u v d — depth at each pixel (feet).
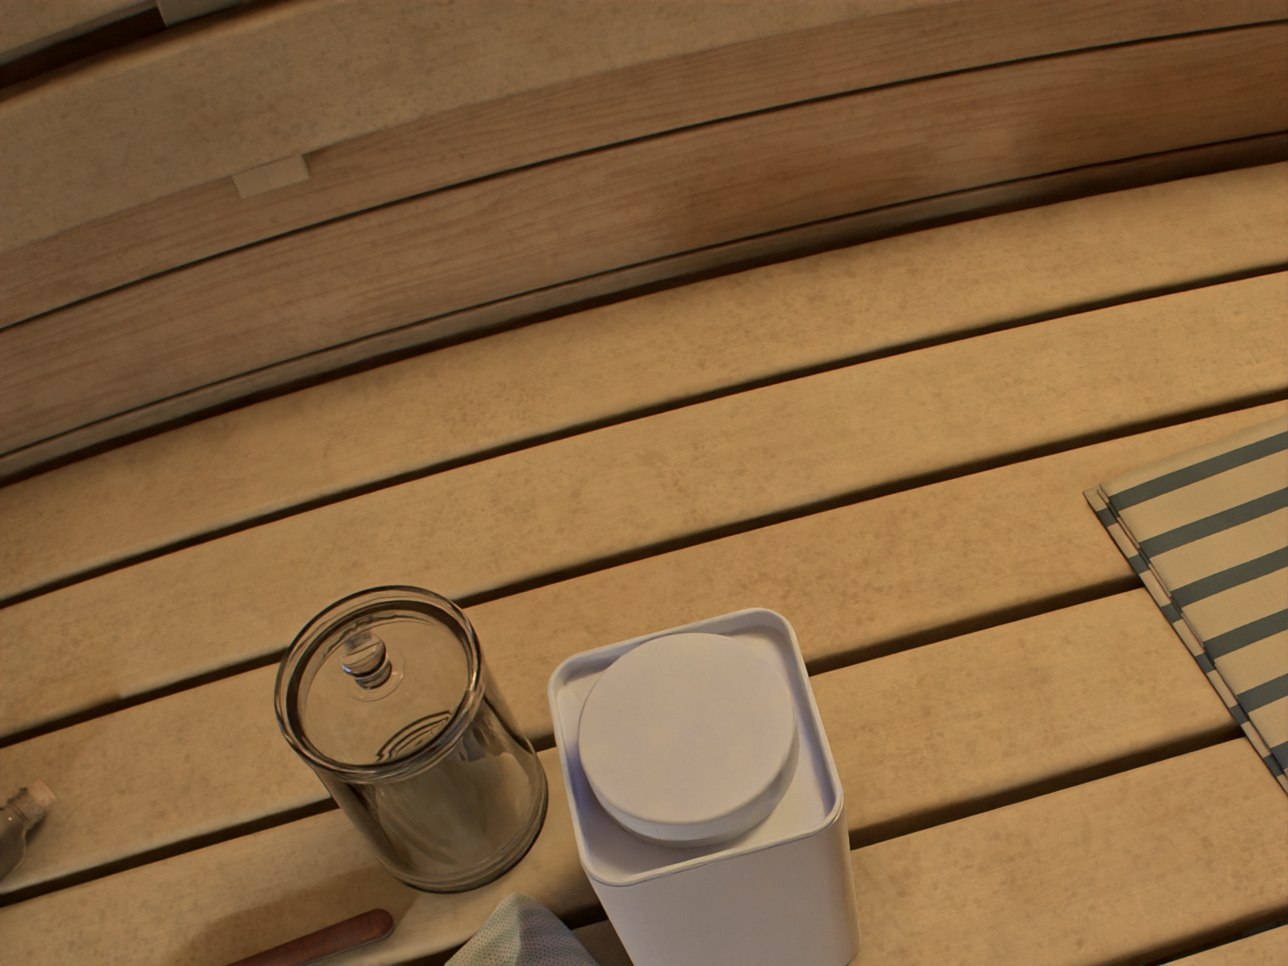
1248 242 2.878
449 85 2.165
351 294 2.627
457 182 2.495
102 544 2.554
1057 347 2.736
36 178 2.012
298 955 2.121
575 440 2.640
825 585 2.481
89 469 2.644
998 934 2.184
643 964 1.954
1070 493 2.570
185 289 2.472
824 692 2.382
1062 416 2.654
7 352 2.424
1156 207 2.926
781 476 2.593
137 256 2.370
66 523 2.582
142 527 2.570
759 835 1.766
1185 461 2.580
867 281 2.824
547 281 2.766
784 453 2.618
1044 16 2.567
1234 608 2.432
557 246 2.699
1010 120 2.767
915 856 2.245
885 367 2.714
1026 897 2.211
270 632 2.452
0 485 2.687
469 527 2.550
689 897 1.787
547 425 2.663
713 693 1.782
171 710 2.380
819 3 2.252
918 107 2.675
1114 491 2.551
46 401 2.558
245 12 1.949
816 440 2.631
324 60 2.044
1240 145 2.996
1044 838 2.257
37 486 2.629
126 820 2.281
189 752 2.341
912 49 2.552
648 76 2.433
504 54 2.150
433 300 2.710
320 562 2.521
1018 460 2.656
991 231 2.890
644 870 1.745
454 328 2.790
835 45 2.496
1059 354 2.727
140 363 2.574
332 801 2.329
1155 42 2.694
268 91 2.053
